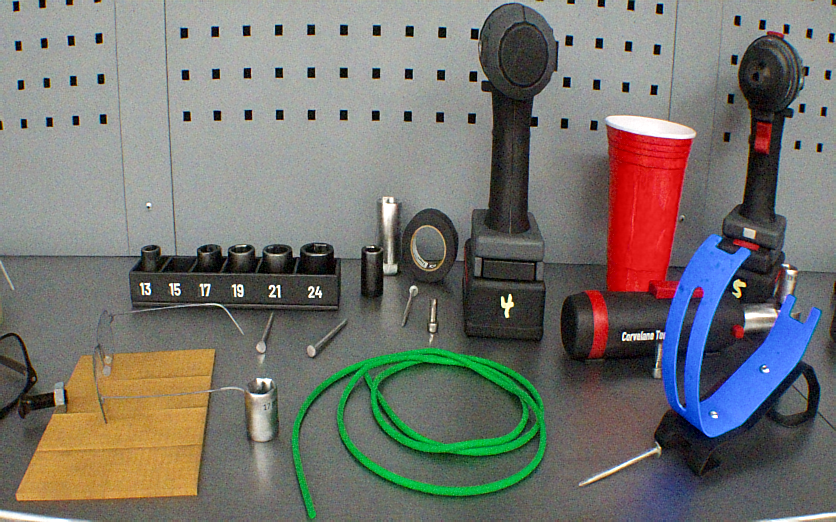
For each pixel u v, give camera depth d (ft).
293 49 2.355
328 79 2.386
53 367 1.759
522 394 1.646
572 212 2.523
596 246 2.560
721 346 1.874
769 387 1.484
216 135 2.437
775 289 2.125
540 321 1.956
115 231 2.534
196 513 1.276
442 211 2.521
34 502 1.261
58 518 1.232
